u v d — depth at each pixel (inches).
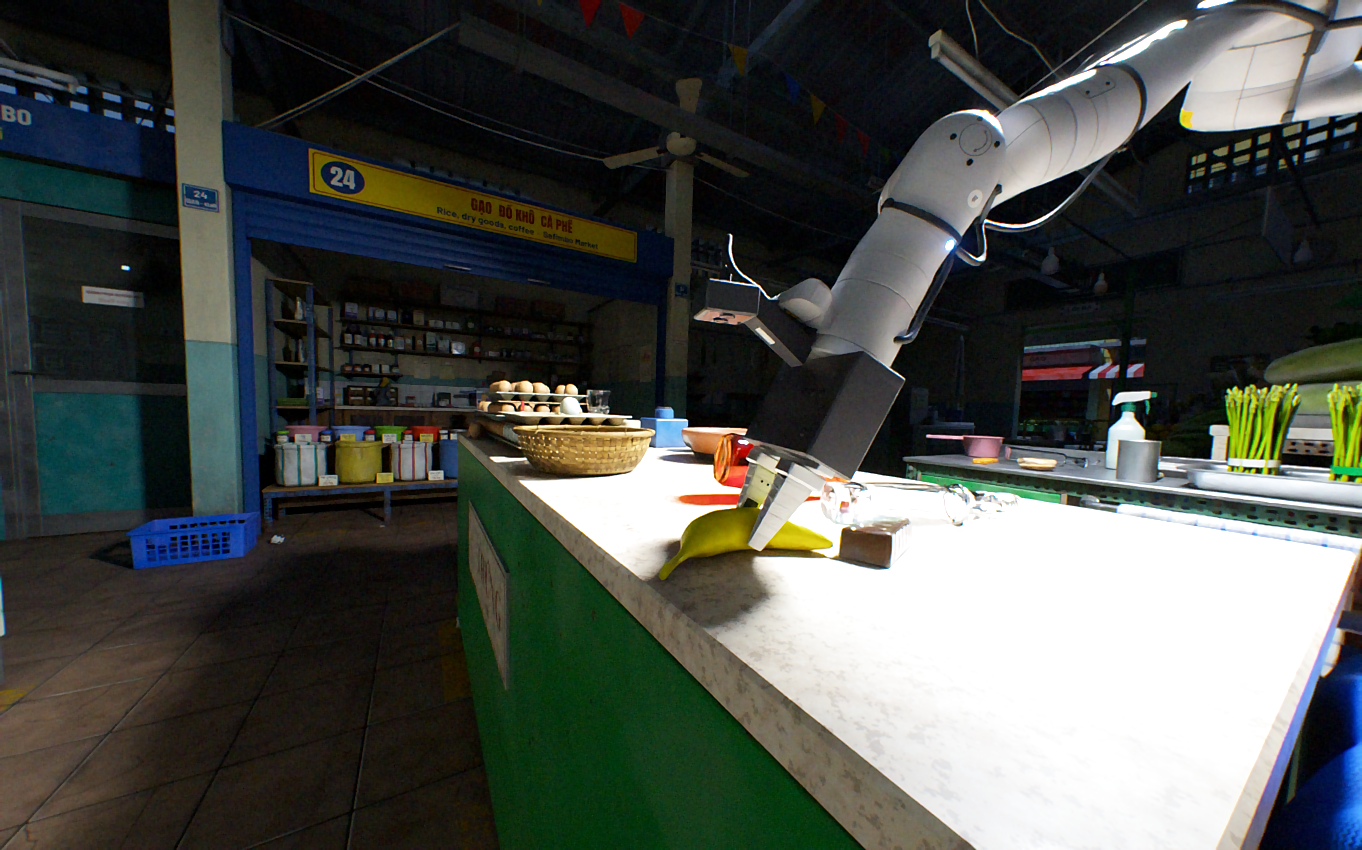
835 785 6.06
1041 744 6.15
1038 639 9.08
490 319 226.25
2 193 101.33
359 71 173.90
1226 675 7.98
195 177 99.97
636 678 11.66
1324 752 12.75
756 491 15.22
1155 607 10.83
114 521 114.15
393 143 199.99
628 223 261.06
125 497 115.14
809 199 269.17
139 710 50.48
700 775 9.01
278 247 148.79
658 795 10.63
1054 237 235.47
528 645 23.44
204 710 50.81
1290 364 51.30
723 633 8.93
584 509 19.25
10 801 38.87
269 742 46.37
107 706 50.96
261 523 125.89
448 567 96.82
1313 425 48.10
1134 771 5.72
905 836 5.19
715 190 261.85
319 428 134.89
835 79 196.93
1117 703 7.09
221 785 41.10
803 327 13.79
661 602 10.47
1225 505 38.95
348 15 150.79
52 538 107.87
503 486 30.22
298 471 121.00
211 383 103.76
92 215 108.55
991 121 12.73
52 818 37.46
